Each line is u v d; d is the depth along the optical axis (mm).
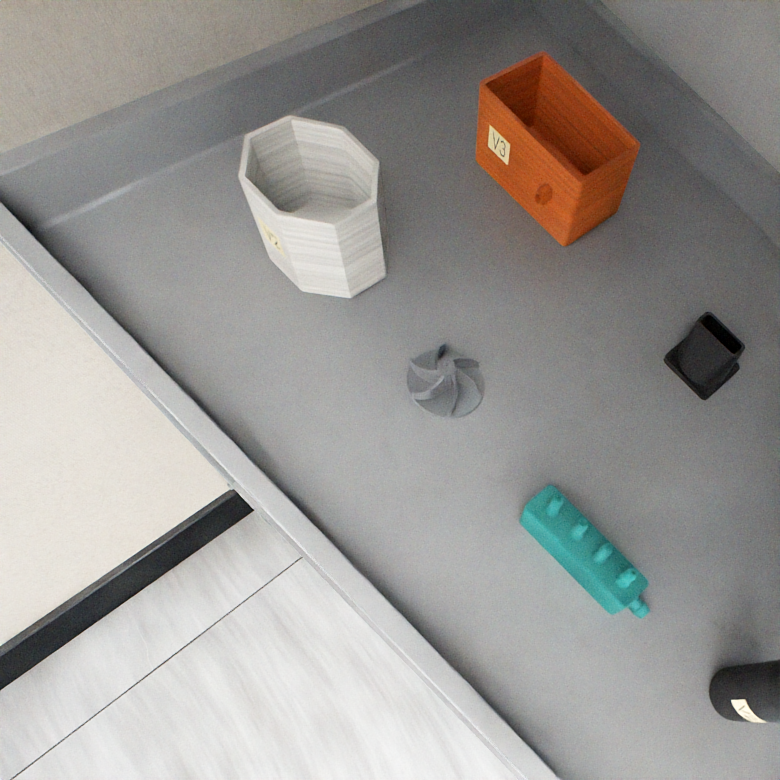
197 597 686
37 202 235
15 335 360
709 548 273
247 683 674
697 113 316
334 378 254
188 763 640
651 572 263
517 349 278
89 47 283
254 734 662
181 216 258
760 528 282
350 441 248
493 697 233
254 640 687
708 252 322
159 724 644
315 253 239
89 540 554
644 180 326
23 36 263
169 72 315
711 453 287
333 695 691
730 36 369
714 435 291
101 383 432
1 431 402
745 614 268
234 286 255
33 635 588
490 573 246
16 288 340
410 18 293
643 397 287
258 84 263
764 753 252
